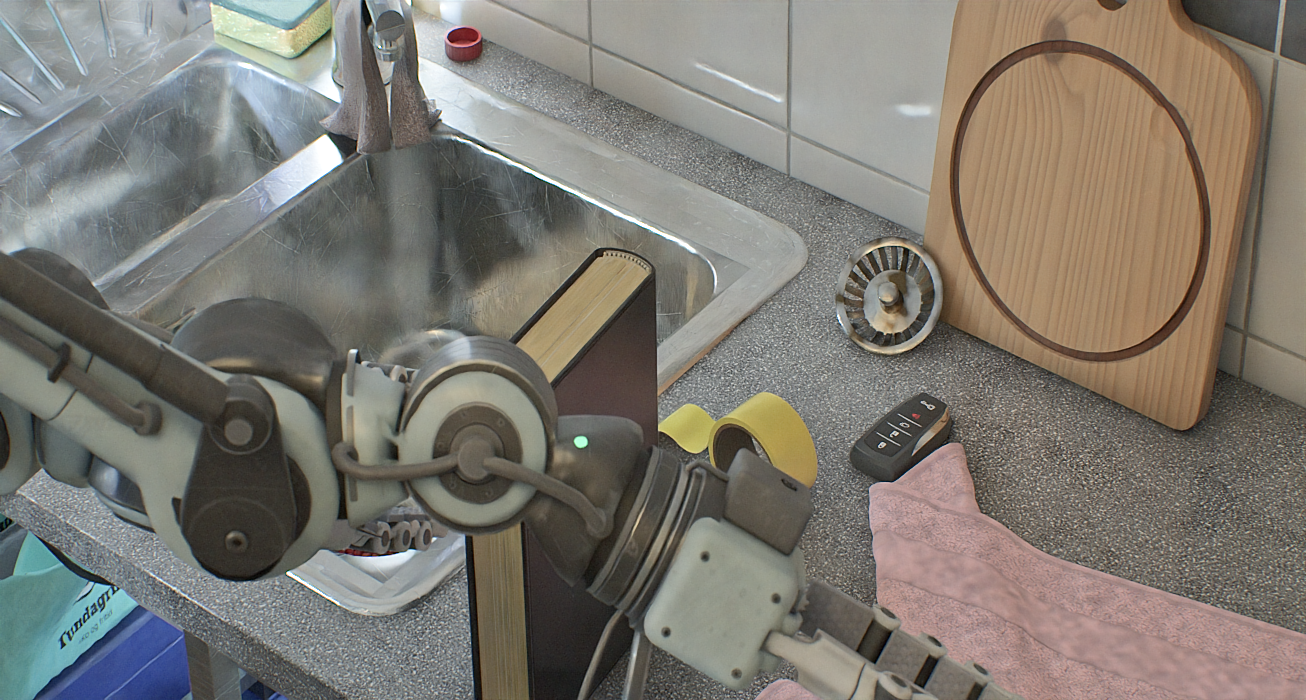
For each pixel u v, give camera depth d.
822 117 2.199
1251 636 1.836
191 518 1.174
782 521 1.219
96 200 2.337
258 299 1.236
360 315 2.331
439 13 2.434
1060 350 2.041
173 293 2.148
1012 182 2.021
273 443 1.156
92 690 2.609
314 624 1.867
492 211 2.304
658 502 1.210
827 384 2.047
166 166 2.391
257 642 1.858
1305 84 1.903
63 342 1.162
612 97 2.336
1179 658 1.822
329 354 1.221
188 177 2.414
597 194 2.227
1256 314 2.012
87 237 2.339
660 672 1.827
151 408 1.171
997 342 2.068
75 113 2.328
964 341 2.082
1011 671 1.793
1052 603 1.862
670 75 2.287
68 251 2.326
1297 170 1.937
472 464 1.185
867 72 2.150
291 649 1.849
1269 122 1.937
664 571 1.209
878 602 1.849
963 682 1.278
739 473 1.217
